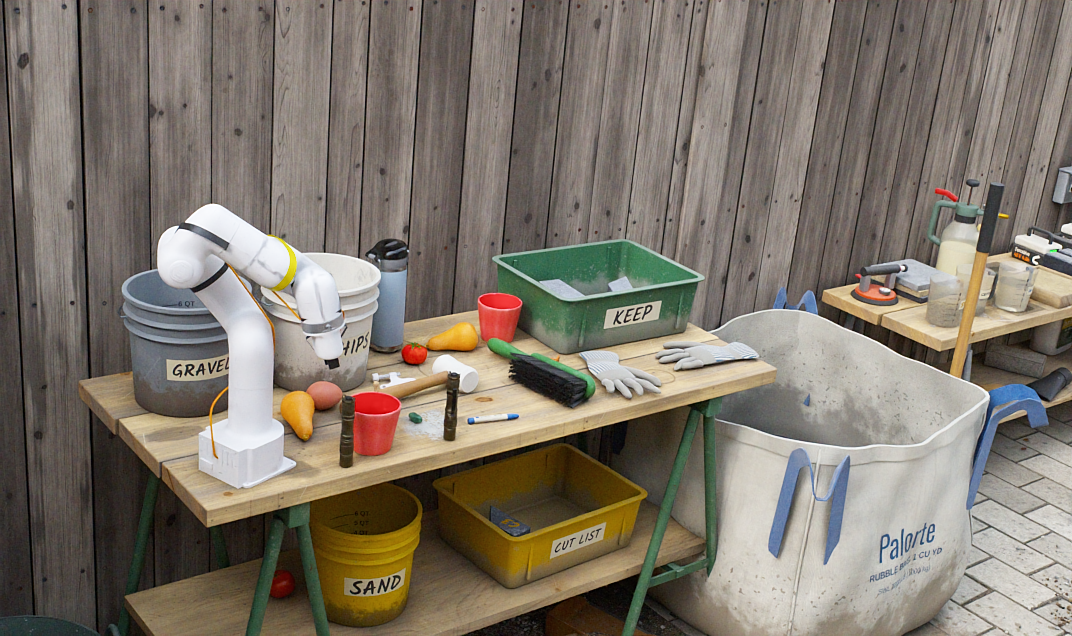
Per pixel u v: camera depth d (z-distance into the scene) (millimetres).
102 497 3033
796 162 4088
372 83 3092
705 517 3383
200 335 2648
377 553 2879
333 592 2934
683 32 3625
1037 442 4956
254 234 2378
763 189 4037
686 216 3849
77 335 2865
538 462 3509
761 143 3963
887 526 3388
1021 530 4310
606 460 4027
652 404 3026
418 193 3278
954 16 4311
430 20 3130
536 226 3542
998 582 3995
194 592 3027
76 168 2740
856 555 3313
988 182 4751
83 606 3102
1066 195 5003
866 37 4087
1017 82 4650
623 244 3591
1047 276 4578
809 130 4074
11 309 2757
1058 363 4964
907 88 4291
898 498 3382
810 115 4053
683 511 3509
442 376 2939
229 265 2517
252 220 3025
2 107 2609
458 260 3421
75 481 2980
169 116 2822
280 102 2966
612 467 3766
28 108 2640
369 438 2619
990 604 3877
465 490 3365
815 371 4108
